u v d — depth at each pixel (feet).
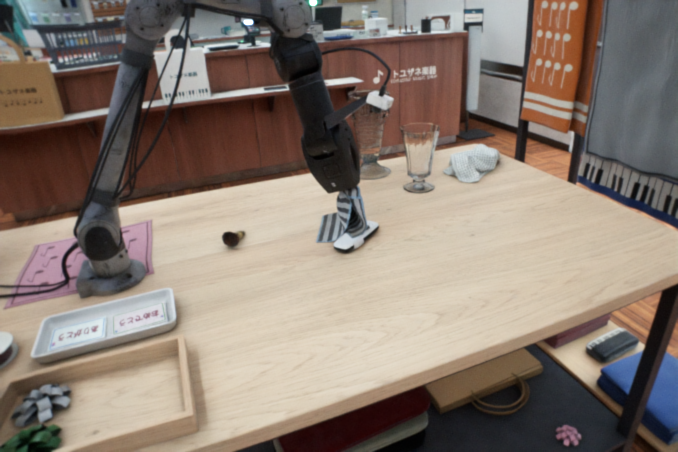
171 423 1.570
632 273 2.427
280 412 1.708
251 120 10.362
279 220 3.229
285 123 10.693
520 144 4.832
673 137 3.189
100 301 2.410
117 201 2.398
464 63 14.015
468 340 2.022
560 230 2.910
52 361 1.974
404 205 3.369
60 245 3.018
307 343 2.050
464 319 2.154
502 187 3.597
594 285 2.349
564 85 4.038
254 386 1.832
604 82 3.675
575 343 5.086
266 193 3.704
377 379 1.838
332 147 2.653
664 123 3.215
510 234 2.892
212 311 2.297
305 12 2.437
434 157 4.345
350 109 2.508
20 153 8.757
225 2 2.280
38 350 1.990
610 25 3.475
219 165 10.485
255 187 3.836
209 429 1.644
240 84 9.960
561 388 3.812
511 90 13.209
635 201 4.527
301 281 2.508
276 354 1.995
